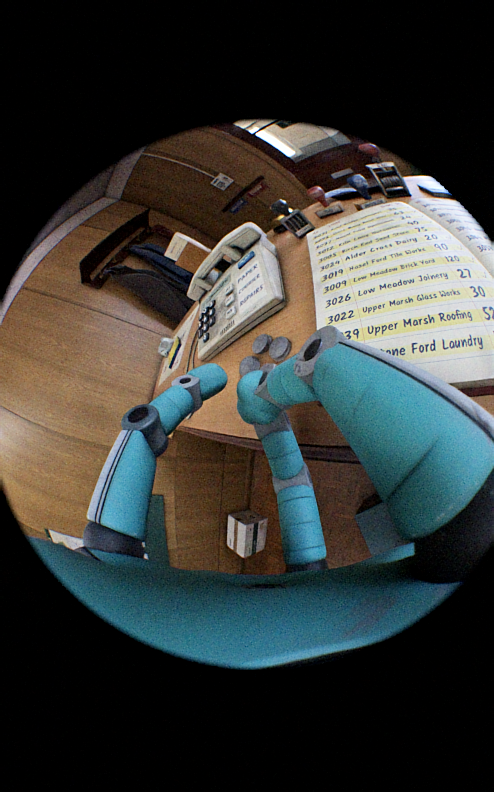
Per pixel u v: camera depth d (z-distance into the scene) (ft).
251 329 0.708
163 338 2.167
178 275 3.205
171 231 2.755
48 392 1.175
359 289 0.308
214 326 0.805
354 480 2.614
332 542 2.353
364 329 0.290
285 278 0.632
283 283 0.632
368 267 0.289
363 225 0.294
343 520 2.433
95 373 2.049
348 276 0.336
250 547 3.093
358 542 1.983
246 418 0.335
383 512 1.385
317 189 0.338
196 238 3.706
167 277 3.157
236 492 4.136
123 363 2.514
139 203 1.636
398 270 0.223
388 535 1.168
